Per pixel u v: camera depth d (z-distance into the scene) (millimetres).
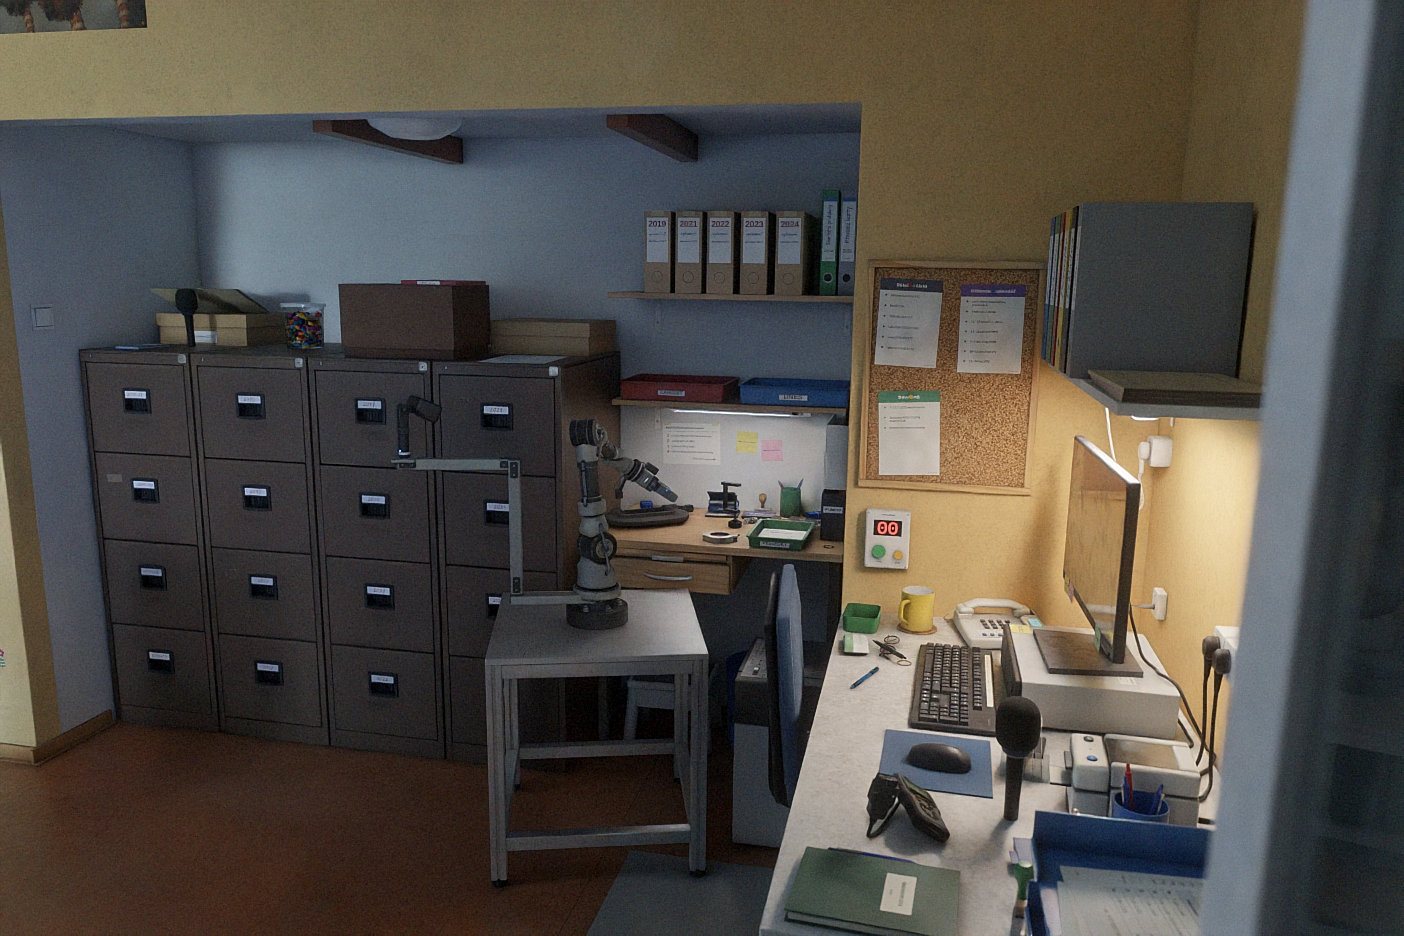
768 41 2474
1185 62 2298
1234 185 1939
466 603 3278
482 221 3711
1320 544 287
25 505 3254
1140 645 2048
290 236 3877
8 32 2888
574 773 3326
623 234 3613
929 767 1790
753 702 2814
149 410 3386
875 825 1611
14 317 3176
